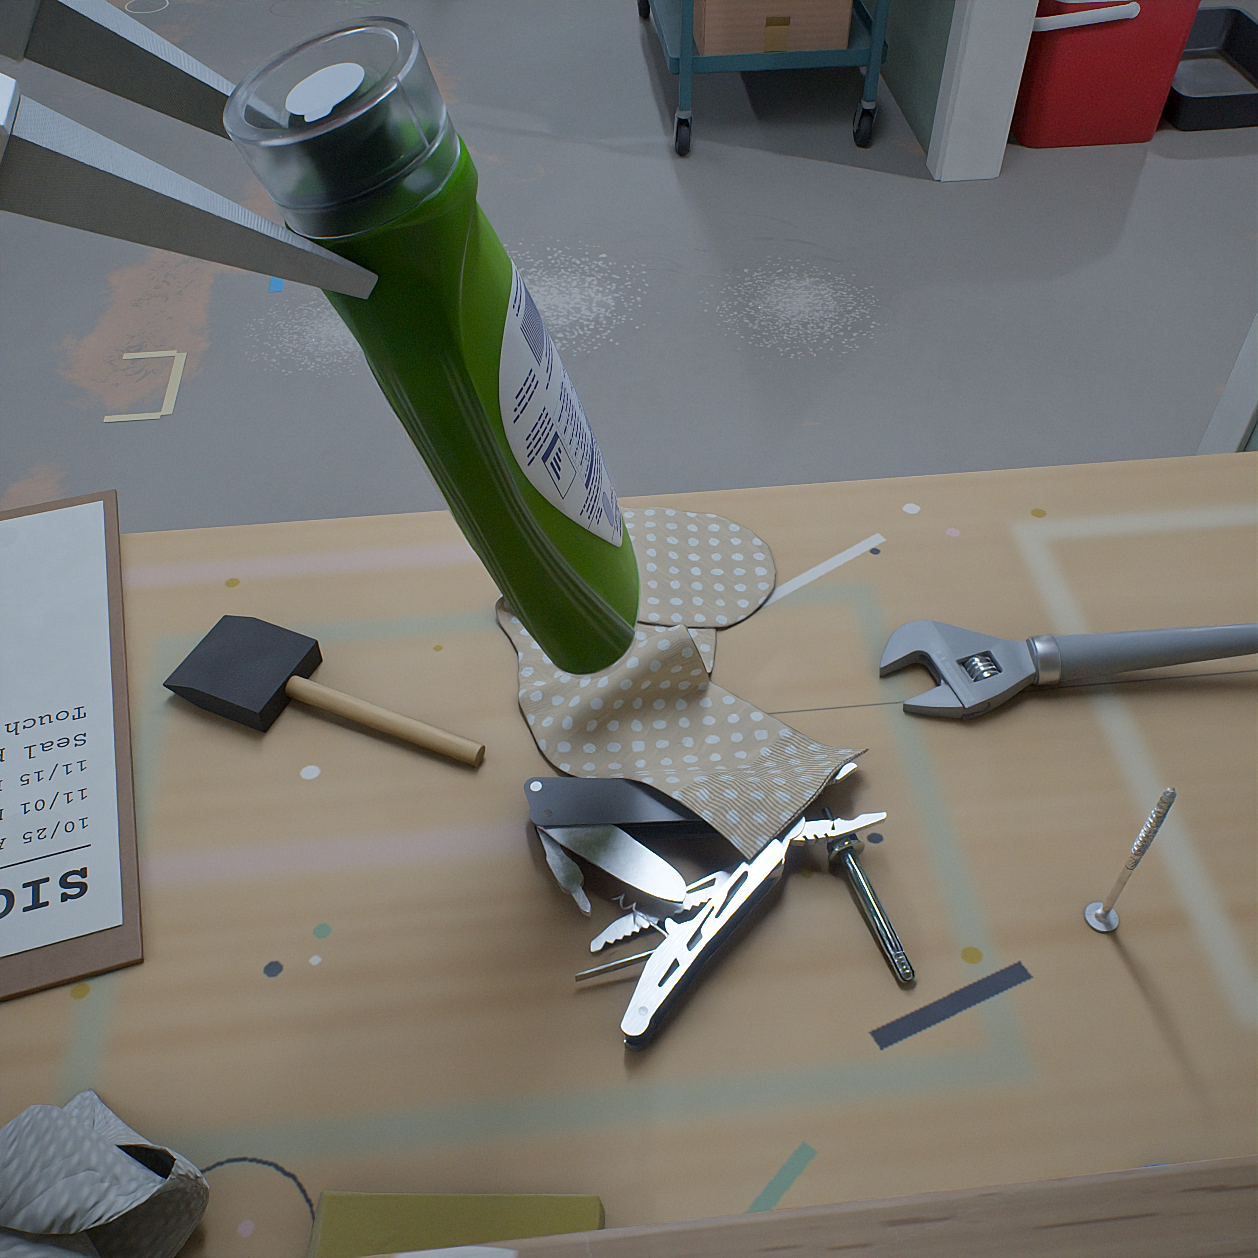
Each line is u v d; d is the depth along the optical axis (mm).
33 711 597
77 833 550
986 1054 484
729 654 627
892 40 2699
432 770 578
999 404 1970
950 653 609
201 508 1806
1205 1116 467
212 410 1965
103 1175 408
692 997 501
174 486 1840
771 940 518
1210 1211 161
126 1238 428
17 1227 387
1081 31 2380
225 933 521
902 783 572
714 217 2372
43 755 579
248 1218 444
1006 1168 455
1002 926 522
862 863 543
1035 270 2240
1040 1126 465
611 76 2802
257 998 501
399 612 648
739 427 1932
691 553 674
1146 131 2554
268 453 1891
